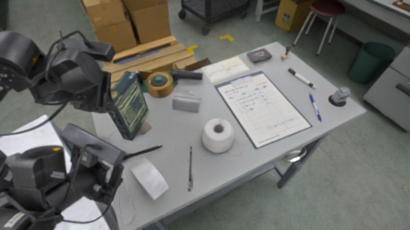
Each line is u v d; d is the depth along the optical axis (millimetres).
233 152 683
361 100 1883
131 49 2299
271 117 755
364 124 1730
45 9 3229
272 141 697
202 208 1395
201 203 1260
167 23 2300
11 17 3122
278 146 688
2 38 334
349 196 1398
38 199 318
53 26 2910
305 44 2412
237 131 730
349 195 1402
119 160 405
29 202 321
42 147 361
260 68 921
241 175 639
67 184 379
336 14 1965
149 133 742
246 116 763
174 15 2944
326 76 2085
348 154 1578
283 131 717
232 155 677
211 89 858
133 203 601
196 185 623
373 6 1498
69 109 1976
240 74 904
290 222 1321
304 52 2326
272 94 821
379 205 1356
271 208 1375
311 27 2614
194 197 603
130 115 676
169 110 801
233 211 1375
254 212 1366
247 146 694
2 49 319
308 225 1307
